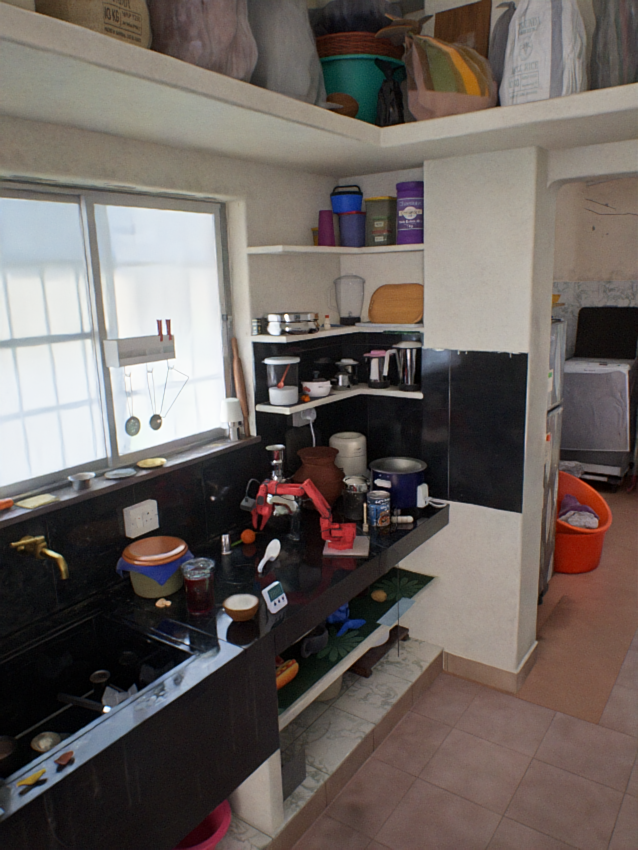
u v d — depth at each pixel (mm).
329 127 1935
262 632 1747
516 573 2580
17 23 1141
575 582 3634
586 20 2171
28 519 1781
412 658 2770
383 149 2220
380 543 2309
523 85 1956
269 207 2478
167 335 2162
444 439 2642
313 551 2259
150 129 1825
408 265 2724
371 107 2314
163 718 1454
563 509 3958
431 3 2326
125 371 2048
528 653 2788
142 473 2095
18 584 1776
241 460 2490
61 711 1801
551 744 2386
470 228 2410
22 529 1769
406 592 2658
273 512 2387
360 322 2780
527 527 2587
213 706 1591
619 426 4898
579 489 4031
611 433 4935
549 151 2319
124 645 1832
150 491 2132
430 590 2717
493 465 2542
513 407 2449
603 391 4908
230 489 2455
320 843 1997
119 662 1864
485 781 2222
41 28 1178
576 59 1918
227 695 1631
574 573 3733
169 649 1712
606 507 3869
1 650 1695
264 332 2530
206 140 1990
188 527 2293
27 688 1712
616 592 3504
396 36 2171
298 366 2729
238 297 2470
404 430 2890
